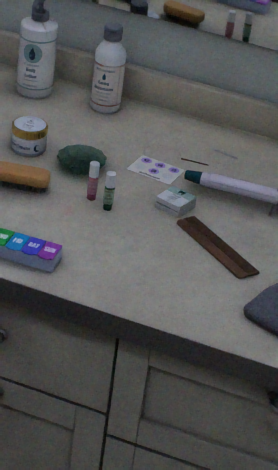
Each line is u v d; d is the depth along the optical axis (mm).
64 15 2356
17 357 1931
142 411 1902
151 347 1795
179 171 2163
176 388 1856
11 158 2133
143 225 2003
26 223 1967
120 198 2065
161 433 1899
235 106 2298
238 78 2289
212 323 1803
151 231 1991
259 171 2199
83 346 1872
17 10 2387
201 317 1812
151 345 1793
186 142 2256
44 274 1856
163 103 2349
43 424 1991
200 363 1777
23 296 1836
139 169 2152
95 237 1957
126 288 1851
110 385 1893
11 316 1896
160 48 2317
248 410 1828
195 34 2278
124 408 1901
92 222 1993
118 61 2258
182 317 1807
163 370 1849
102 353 1865
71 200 2041
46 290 1822
